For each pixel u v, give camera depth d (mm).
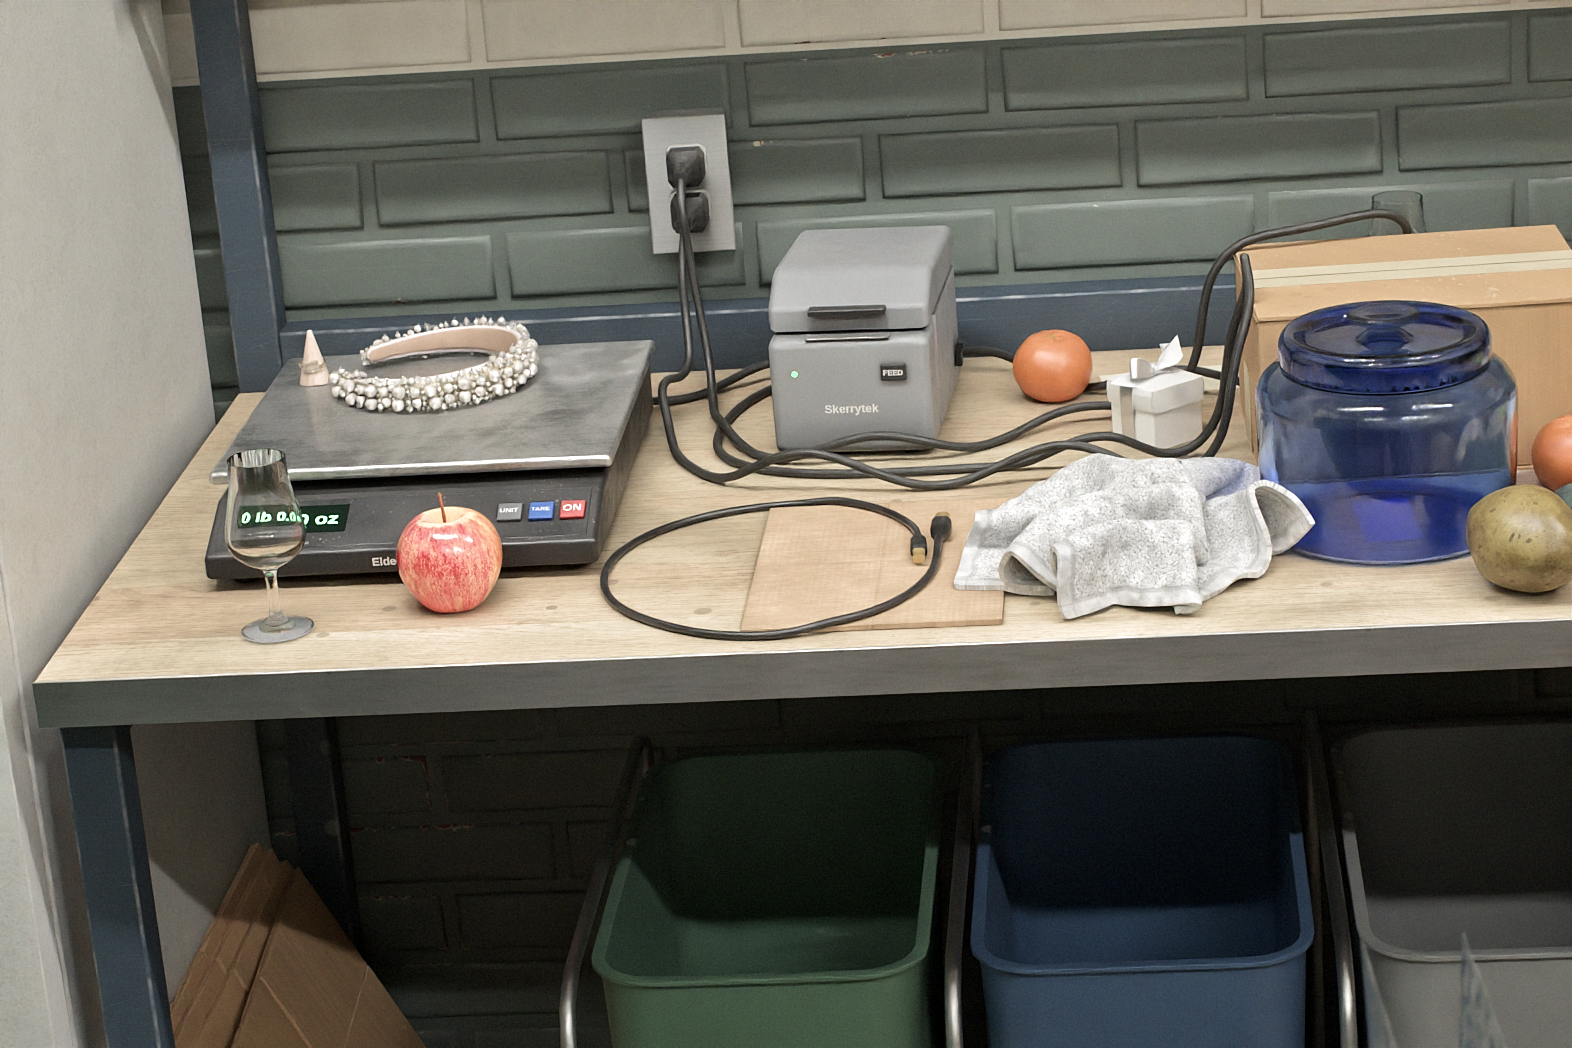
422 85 3140
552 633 2588
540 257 3180
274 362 3184
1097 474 2683
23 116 2698
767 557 2689
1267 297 2772
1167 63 3085
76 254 2816
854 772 3133
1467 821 3102
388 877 3387
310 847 3334
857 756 3129
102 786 2642
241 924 3141
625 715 3316
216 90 3108
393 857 3381
